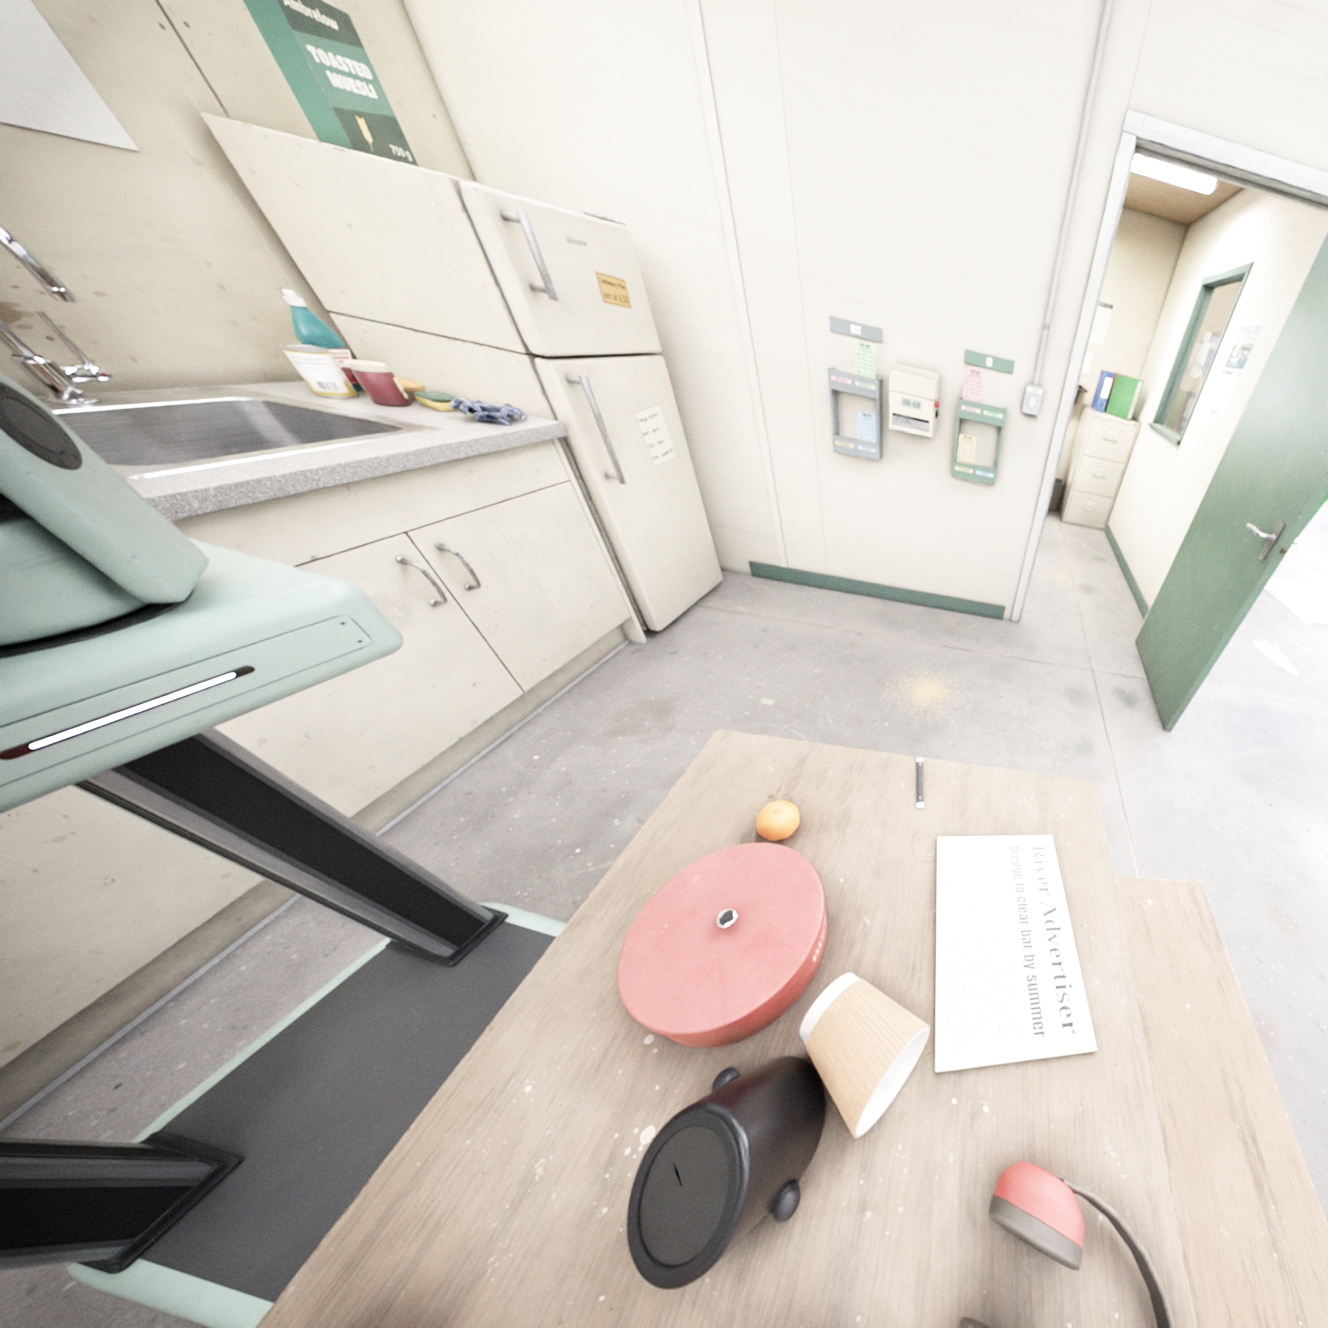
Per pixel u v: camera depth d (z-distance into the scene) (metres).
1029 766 1.810
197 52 1.008
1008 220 1.580
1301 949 1.424
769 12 1.305
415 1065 0.713
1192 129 1.425
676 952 0.452
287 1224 0.586
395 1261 0.338
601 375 1.476
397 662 1.103
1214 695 2.500
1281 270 2.101
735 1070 0.435
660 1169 0.348
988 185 1.525
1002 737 1.910
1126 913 0.950
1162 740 2.103
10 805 0.293
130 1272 0.542
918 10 1.298
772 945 0.473
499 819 1.260
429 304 1.222
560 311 1.312
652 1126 0.415
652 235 1.620
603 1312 0.338
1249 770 2.057
